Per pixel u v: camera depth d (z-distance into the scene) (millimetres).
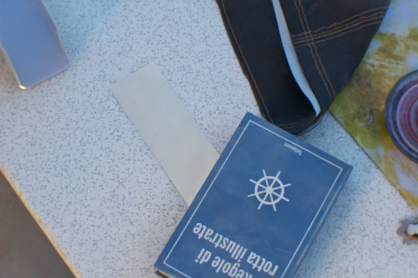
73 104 966
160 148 946
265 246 871
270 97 963
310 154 904
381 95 963
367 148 941
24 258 1661
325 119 956
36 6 1003
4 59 987
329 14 988
